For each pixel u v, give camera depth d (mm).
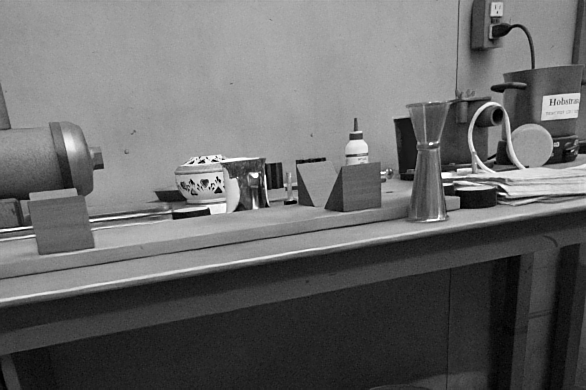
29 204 503
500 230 656
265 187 736
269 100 1174
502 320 1626
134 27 1039
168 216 851
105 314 512
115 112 1071
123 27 1032
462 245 642
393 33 1231
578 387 1145
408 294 1468
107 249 533
